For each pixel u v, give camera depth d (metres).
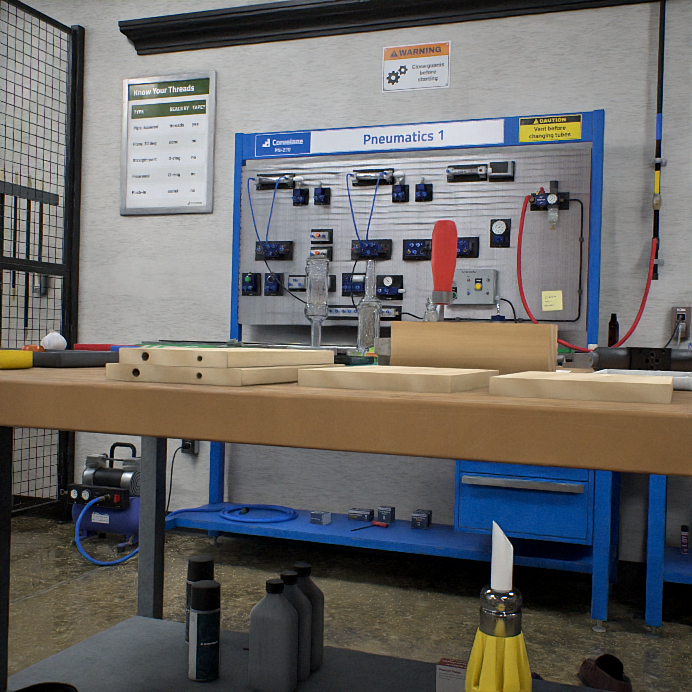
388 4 3.783
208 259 4.166
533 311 3.470
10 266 3.988
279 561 3.745
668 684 2.489
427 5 3.742
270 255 3.829
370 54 3.881
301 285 3.764
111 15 4.360
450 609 3.135
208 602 1.876
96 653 2.025
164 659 1.999
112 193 4.357
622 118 3.506
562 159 3.422
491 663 0.590
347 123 3.919
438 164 3.597
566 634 2.897
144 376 0.850
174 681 1.873
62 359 1.114
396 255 3.660
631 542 3.492
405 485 3.822
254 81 4.082
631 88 3.494
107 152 4.368
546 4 3.590
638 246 3.484
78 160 4.392
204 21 4.079
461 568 3.709
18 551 3.796
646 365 1.469
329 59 3.950
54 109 4.481
